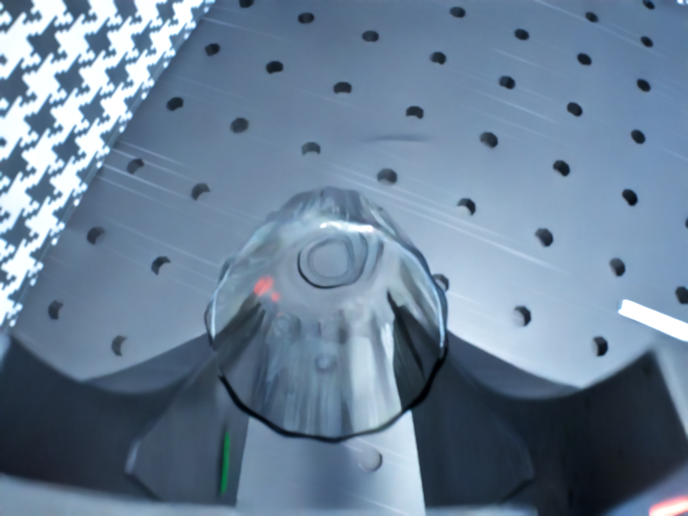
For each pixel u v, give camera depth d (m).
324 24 0.342
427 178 0.299
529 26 0.343
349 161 0.303
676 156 0.307
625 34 0.345
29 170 0.242
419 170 0.301
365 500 0.238
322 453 0.246
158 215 0.291
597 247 0.284
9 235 0.243
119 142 0.309
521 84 0.324
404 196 0.295
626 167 0.303
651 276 0.277
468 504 0.081
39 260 0.275
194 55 0.333
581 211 0.292
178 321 0.270
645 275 0.278
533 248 0.284
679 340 0.264
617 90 0.325
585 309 0.271
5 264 0.246
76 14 0.228
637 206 0.293
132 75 0.299
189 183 0.298
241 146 0.307
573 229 0.288
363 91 0.321
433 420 0.108
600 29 0.345
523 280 0.277
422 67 0.328
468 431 0.082
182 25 0.327
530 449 0.059
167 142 0.309
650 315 0.262
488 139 0.318
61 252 0.283
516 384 0.077
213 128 0.312
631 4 0.358
